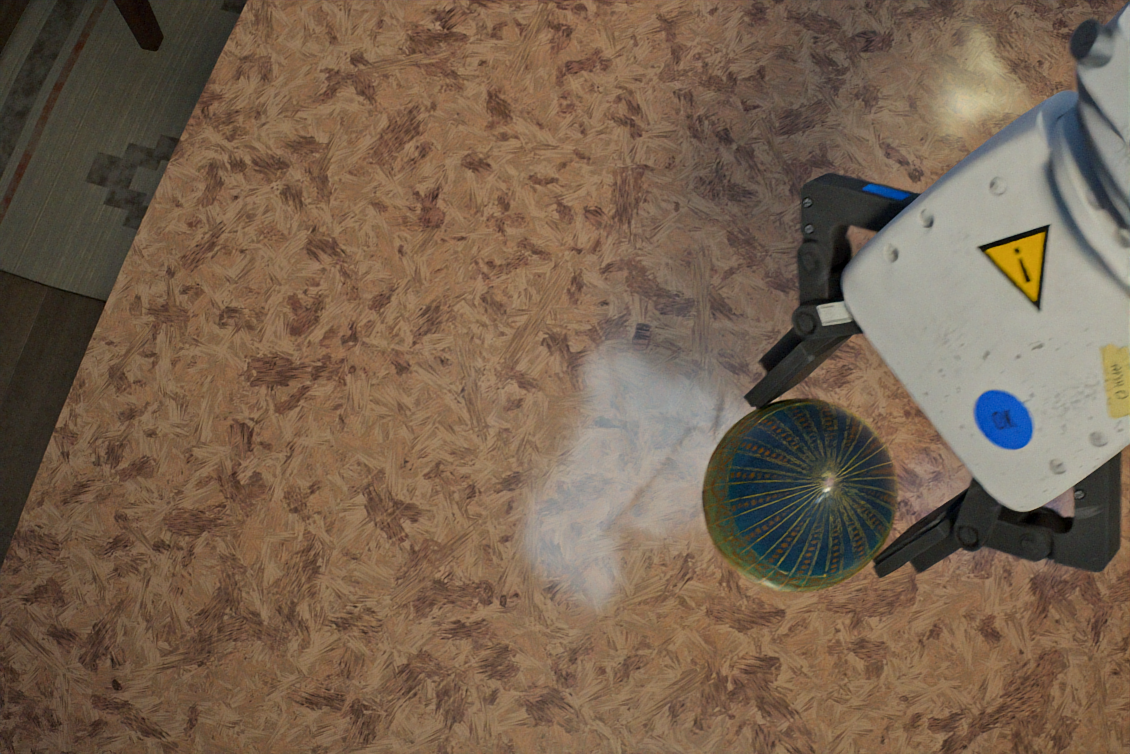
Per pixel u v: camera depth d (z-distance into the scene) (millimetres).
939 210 342
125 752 674
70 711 680
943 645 709
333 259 769
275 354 749
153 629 697
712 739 690
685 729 691
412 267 769
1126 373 313
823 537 397
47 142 1555
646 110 807
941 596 718
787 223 786
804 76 819
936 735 693
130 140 1560
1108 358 315
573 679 698
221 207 777
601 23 826
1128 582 722
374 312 759
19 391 1460
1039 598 718
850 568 414
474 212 781
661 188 790
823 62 823
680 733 690
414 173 788
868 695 699
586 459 736
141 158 1552
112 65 1594
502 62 814
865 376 757
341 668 695
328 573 711
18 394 1459
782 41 827
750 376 755
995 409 350
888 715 696
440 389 746
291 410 739
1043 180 311
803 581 417
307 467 729
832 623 711
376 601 707
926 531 399
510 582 713
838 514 393
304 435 735
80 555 708
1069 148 303
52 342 1480
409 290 764
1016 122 325
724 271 774
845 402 752
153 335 750
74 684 685
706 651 705
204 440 732
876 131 808
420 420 740
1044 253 317
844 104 814
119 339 749
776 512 399
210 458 729
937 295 351
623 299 767
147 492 721
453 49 816
